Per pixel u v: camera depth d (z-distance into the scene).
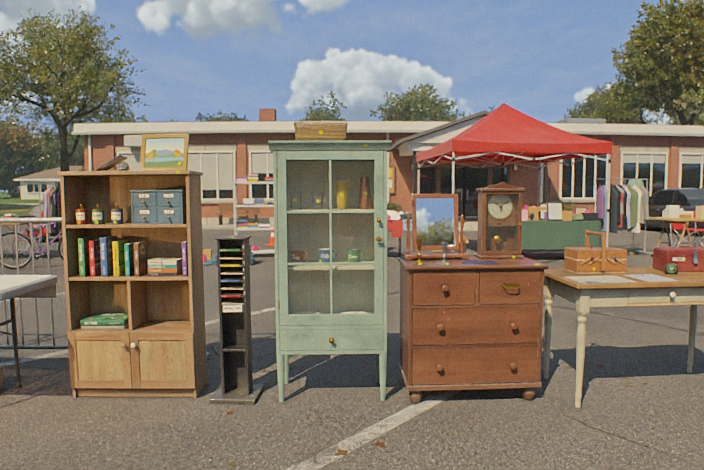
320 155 2.953
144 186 3.255
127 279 3.044
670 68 30.022
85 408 2.936
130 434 2.623
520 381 3.019
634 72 31.779
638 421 2.735
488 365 3.004
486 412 2.905
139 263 3.077
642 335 4.426
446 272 2.950
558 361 3.777
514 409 2.939
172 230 3.284
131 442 2.536
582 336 2.893
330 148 2.943
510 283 2.967
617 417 2.795
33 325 4.820
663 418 2.760
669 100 31.451
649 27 30.748
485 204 3.217
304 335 3.034
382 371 3.071
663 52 30.087
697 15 29.944
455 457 2.402
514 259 3.209
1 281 2.988
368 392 3.223
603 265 3.168
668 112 34.277
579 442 2.520
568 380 3.383
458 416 2.857
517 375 3.015
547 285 3.351
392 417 2.854
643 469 2.243
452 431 2.674
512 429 2.684
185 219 3.099
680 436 2.541
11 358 3.818
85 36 29.411
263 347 4.183
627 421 2.740
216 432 2.664
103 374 3.067
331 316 3.030
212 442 2.553
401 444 2.538
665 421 2.722
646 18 31.778
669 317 5.054
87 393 3.105
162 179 3.255
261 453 2.447
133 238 3.279
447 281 2.954
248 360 3.112
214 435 2.630
